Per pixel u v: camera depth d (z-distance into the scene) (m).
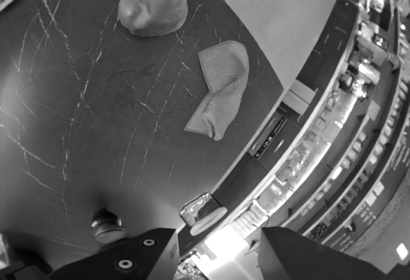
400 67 0.603
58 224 0.164
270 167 1.358
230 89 0.215
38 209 0.122
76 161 0.146
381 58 0.788
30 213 0.110
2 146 0.057
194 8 0.127
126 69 0.131
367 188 1.000
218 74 0.209
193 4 0.123
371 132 1.124
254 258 1.723
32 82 0.068
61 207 0.157
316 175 1.544
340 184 1.338
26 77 0.060
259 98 0.329
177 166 0.292
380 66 0.898
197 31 0.150
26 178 0.096
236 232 2.070
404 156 0.741
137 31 0.100
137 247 0.058
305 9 0.222
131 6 0.078
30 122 0.082
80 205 0.184
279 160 1.296
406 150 0.721
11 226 0.074
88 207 0.199
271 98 0.368
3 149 0.059
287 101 1.244
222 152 0.375
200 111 0.237
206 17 0.142
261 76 0.282
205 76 0.199
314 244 0.050
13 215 0.080
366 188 1.024
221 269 1.647
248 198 1.431
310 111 1.170
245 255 1.671
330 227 1.251
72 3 0.055
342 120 1.392
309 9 0.229
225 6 0.143
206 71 0.195
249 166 1.481
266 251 0.064
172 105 0.199
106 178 0.195
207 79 0.203
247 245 1.913
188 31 0.144
